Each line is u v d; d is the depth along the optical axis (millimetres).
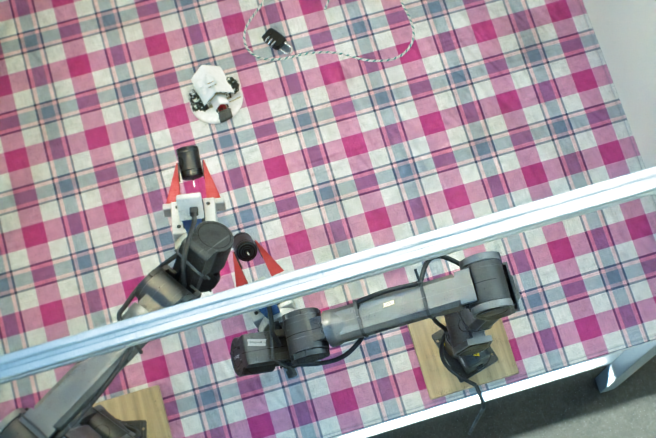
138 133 2137
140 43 2183
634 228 2104
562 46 2193
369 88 2166
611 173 2130
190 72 2169
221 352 2035
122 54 2176
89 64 2170
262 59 2174
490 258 1624
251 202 2106
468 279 1617
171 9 2201
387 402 2017
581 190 1019
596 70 2181
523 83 2173
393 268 1013
